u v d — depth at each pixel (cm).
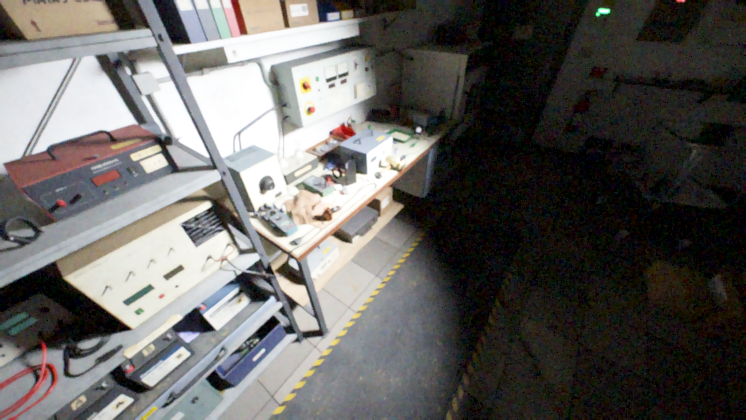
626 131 292.6
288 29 118.9
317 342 171.6
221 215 99.1
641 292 191.8
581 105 293.3
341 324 180.3
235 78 131.1
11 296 80.4
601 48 269.9
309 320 183.1
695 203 195.1
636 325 173.9
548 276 204.4
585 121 309.6
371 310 187.0
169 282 92.8
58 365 81.0
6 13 48.6
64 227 66.3
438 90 226.5
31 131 86.9
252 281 142.4
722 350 161.0
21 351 83.3
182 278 96.1
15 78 80.7
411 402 145.2
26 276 86.0
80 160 68.7
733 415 137.3
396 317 182.4
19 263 58.0
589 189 286.4
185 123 121.2
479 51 214.5
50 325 86.6
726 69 231.1
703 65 237.4
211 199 93.5
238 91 134.6
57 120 90.5
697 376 151.0
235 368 136.1
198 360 116.1
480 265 213.8
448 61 209.1
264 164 128.9
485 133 387.1
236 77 131.3
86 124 96.3
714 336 164.5
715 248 220.4
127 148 73.2
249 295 140.0
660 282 182.5
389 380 153.6
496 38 318.2
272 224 125.4
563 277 203.3
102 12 57.2
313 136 187.3
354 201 141.4
